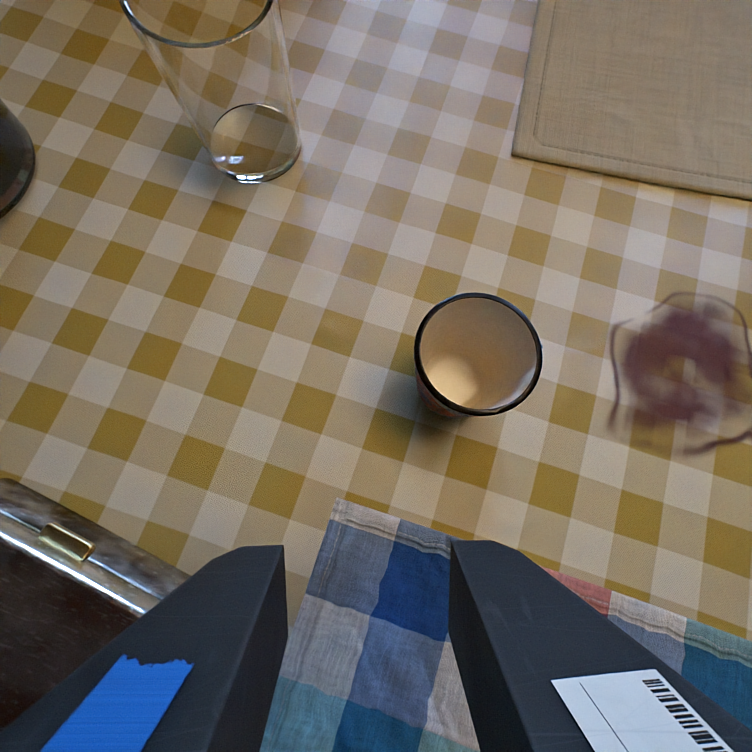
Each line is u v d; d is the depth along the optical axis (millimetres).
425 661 178
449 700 174
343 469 198
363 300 219
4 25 257
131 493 192
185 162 237
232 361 209
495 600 72
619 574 189
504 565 83
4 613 139
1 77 248
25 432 198
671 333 219
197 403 203
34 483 192
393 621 181
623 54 264
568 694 54
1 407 200
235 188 234
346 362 211
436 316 161
